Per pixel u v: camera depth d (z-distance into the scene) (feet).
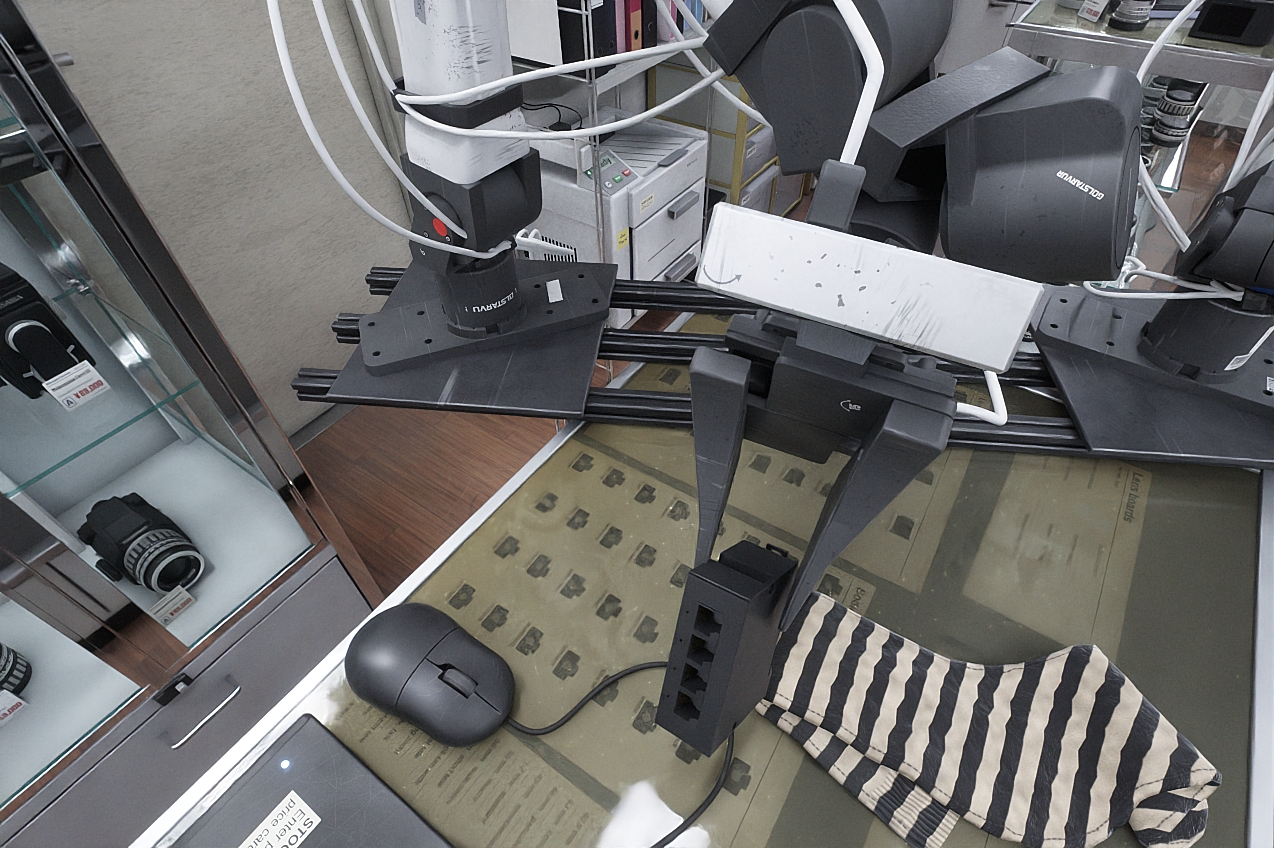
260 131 4.481
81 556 3.379
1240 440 1.443
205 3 3.927
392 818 0.987
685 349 1.732
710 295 1.887
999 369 0.568
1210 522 1.407
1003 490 1.476
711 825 1.028
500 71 1.238
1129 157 0.723
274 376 5.337
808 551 0.928
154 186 4.091
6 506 2.114
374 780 1.024
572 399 1.567
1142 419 1.492
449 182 1.324
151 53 3.807
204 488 3.679
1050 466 1.522
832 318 0.600
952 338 0.573
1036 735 1.073
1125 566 1.336
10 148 1.807
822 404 0.790
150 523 3.167
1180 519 1.414
